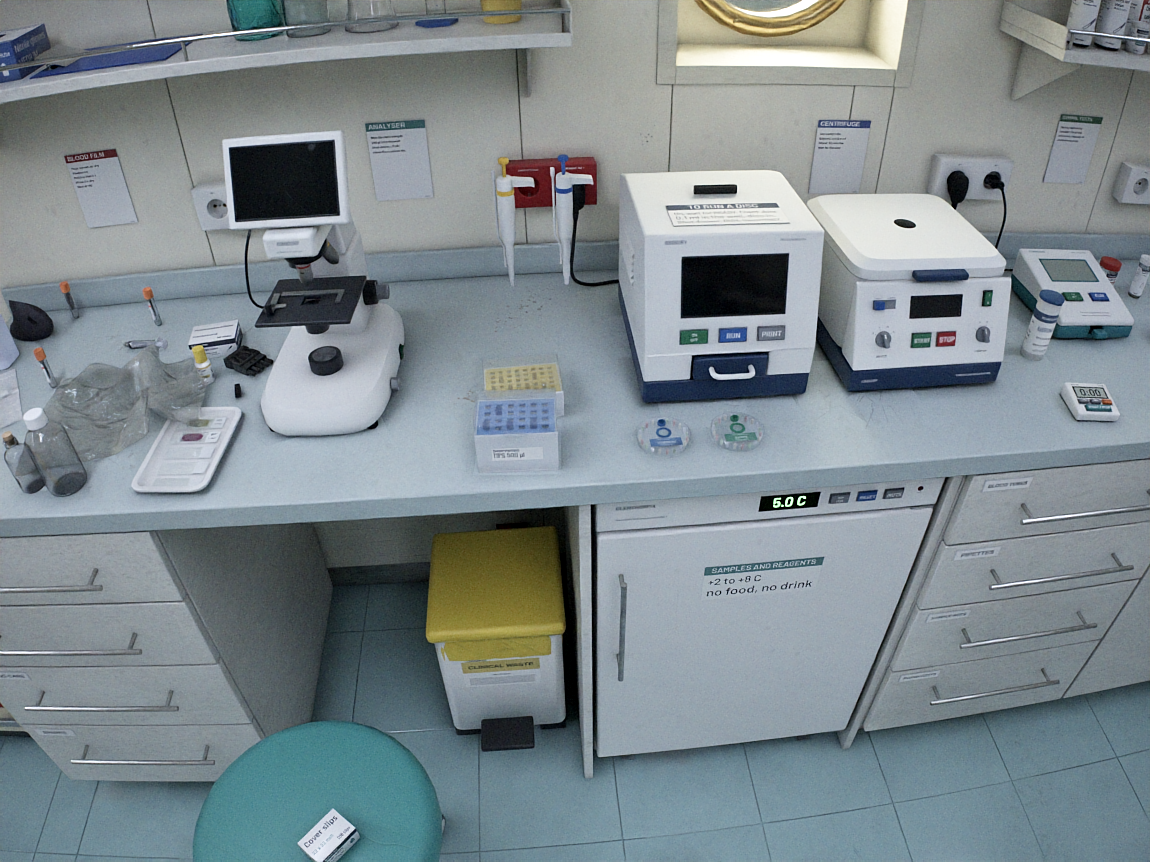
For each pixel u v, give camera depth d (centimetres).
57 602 117.6
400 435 119.3
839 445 117.0
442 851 156.5
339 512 110.0
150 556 112.8
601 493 112.2
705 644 141.8
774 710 159.3
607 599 131.0
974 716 178.4
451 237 152.2
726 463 114.2
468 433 119.6
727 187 120.7
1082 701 179.3
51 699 134.4
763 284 114.5
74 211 139.6
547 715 172.1
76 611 119.3
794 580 132.7
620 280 142.1
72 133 130.4
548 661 159.2
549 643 155.2
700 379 120.8
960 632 145.1
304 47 108.5
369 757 108.5
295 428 116.8
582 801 165.5
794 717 162.1
